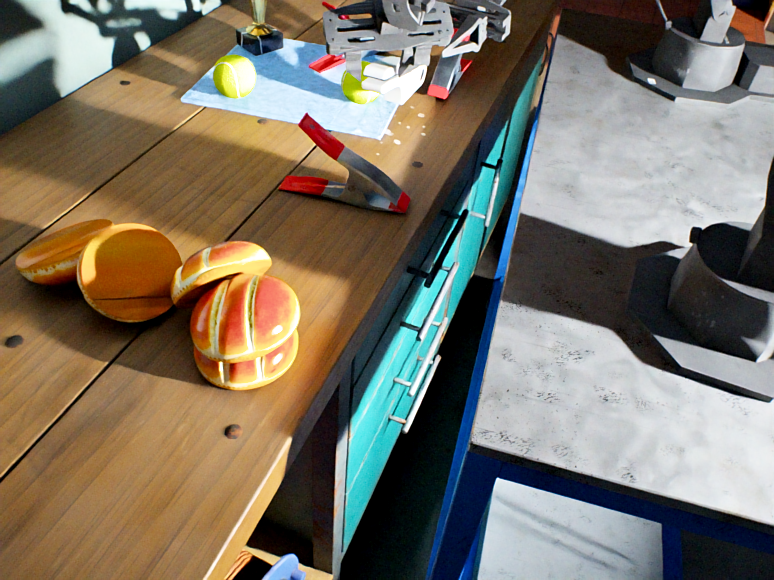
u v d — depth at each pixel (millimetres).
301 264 758
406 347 1182
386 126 995
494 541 1131
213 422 593
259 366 616
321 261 764
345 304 715
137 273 661
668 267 730
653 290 700
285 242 784
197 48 1153
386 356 1033
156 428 584
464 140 987
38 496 529
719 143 964
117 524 517
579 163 894
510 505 1183
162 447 571
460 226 1060
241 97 1008
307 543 1238
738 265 625
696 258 639
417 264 1040
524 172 1564
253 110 999
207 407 604
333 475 962
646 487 535
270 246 777
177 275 630
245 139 946
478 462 571
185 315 686
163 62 1105
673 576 1210
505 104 1420
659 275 719
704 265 625
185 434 582
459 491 610
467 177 1240
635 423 581
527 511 1177
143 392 611
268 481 563
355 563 1406
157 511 528
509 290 697
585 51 1176
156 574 491
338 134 974
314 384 633
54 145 900
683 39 1043
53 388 608
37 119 946
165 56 1122
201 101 1009
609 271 732
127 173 865
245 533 547
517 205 1629
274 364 621
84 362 632
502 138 1548
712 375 617
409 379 1335
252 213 826
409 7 694
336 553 1168
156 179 859
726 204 847
